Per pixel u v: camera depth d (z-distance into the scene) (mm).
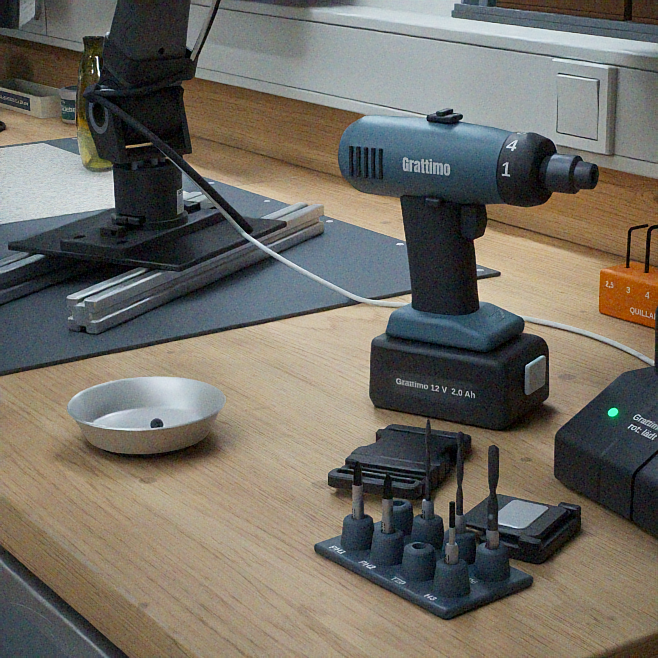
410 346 1113
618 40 1505
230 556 906
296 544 921
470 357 1088
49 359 1249
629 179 1519
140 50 1413
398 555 879
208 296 1417
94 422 1096
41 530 952
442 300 1108
